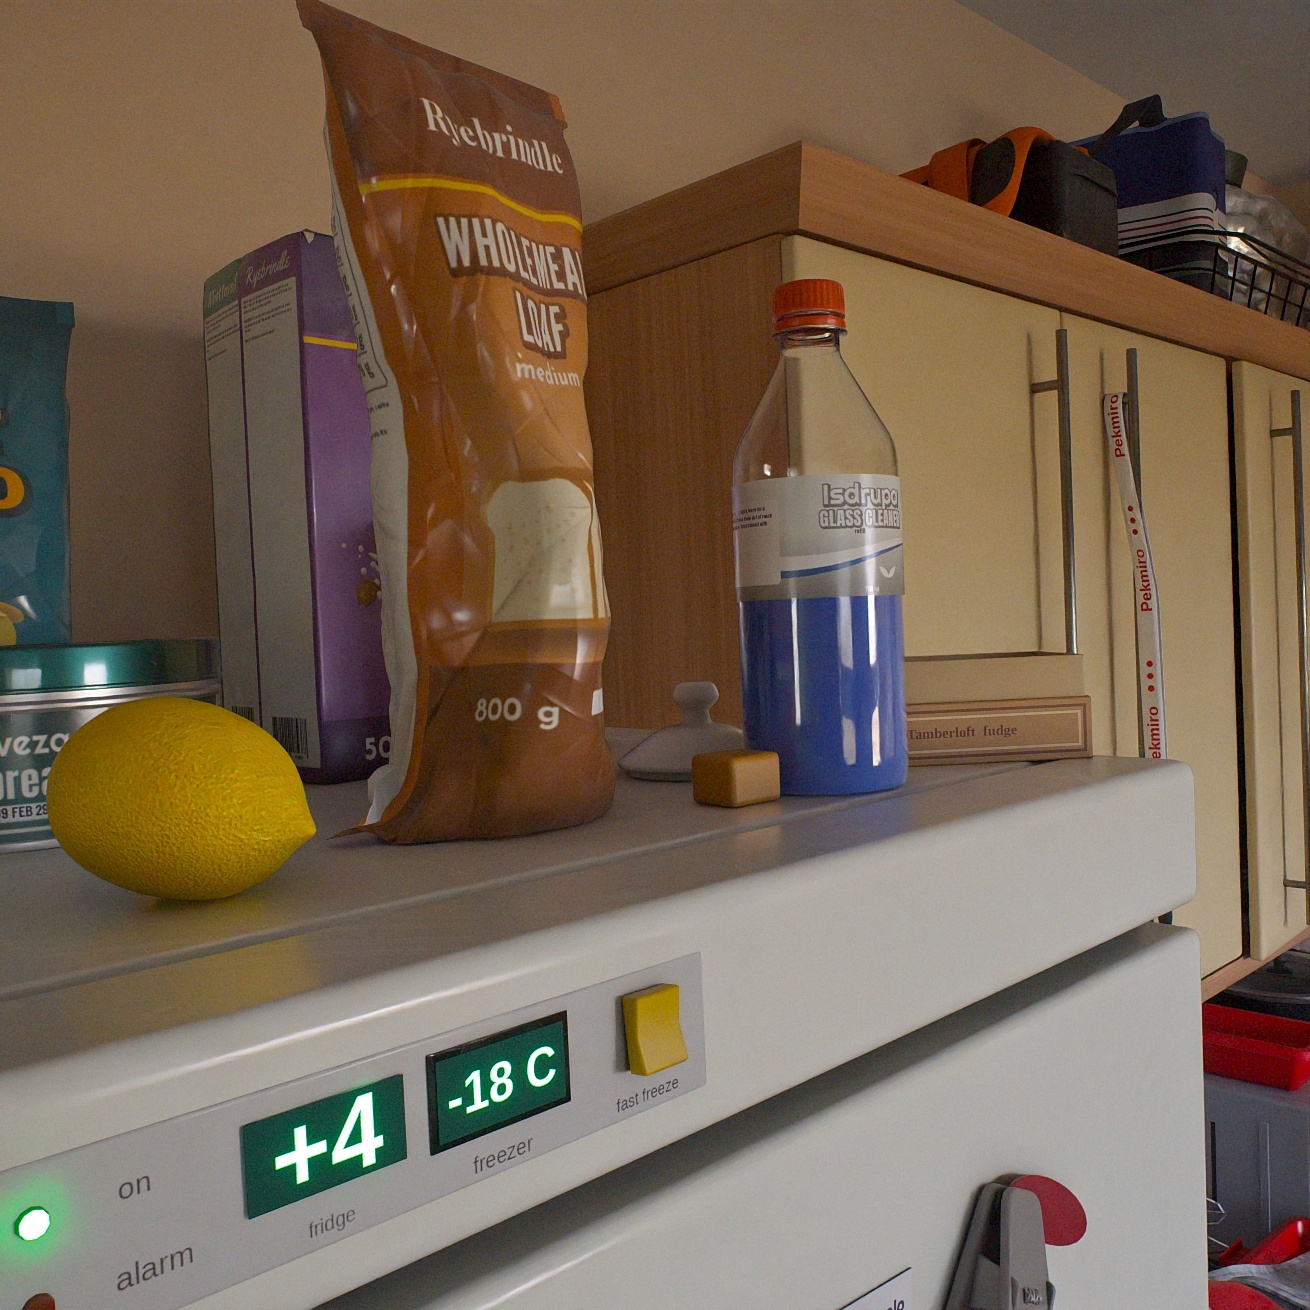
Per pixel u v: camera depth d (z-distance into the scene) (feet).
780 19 4.478
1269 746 4.777
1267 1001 5.788
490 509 1.454
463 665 1.455
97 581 2.791
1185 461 4.407
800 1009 1.198
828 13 4.676
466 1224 0.926
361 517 2.029
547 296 1.474
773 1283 1.168
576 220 1.562
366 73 1.374
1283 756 4.901
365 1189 0.862
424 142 1.393
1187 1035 1.824
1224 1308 3.044
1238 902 4.725
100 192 2.800
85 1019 0.815
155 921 1.087
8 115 2.664
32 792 1.479
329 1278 0.844
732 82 4.294
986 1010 1.529
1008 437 3.554
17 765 1.471
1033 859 1.511
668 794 1.725
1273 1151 5.239
